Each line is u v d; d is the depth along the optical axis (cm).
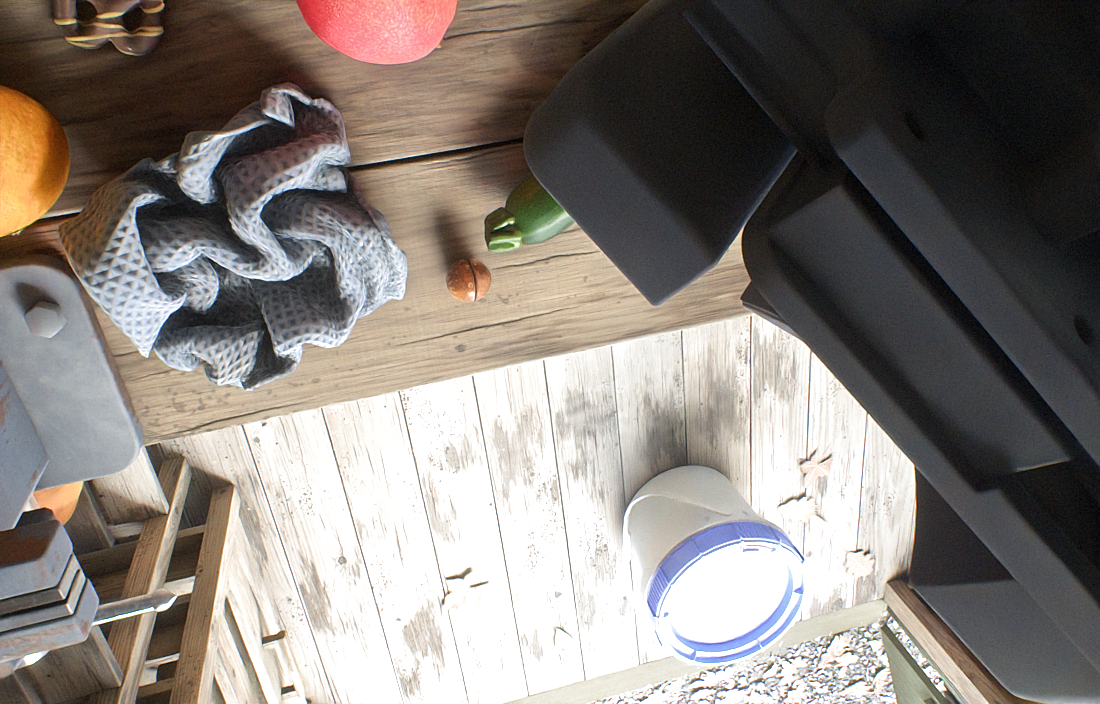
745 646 161.5
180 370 43.4
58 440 45.5
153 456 143.7
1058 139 6.4
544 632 183.4
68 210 41.9
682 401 164.9
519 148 45.8
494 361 51.3
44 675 97.6
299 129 41.8
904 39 6.1
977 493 7.1
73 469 46.4
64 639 38.0
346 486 155.3
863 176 5.9
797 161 7.6
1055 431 6.6
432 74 43.1
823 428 176.4
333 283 45.6
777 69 6.4
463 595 172.6
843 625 205.9
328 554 161.0
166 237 39.4
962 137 6.2
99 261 37.4
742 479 177.5
